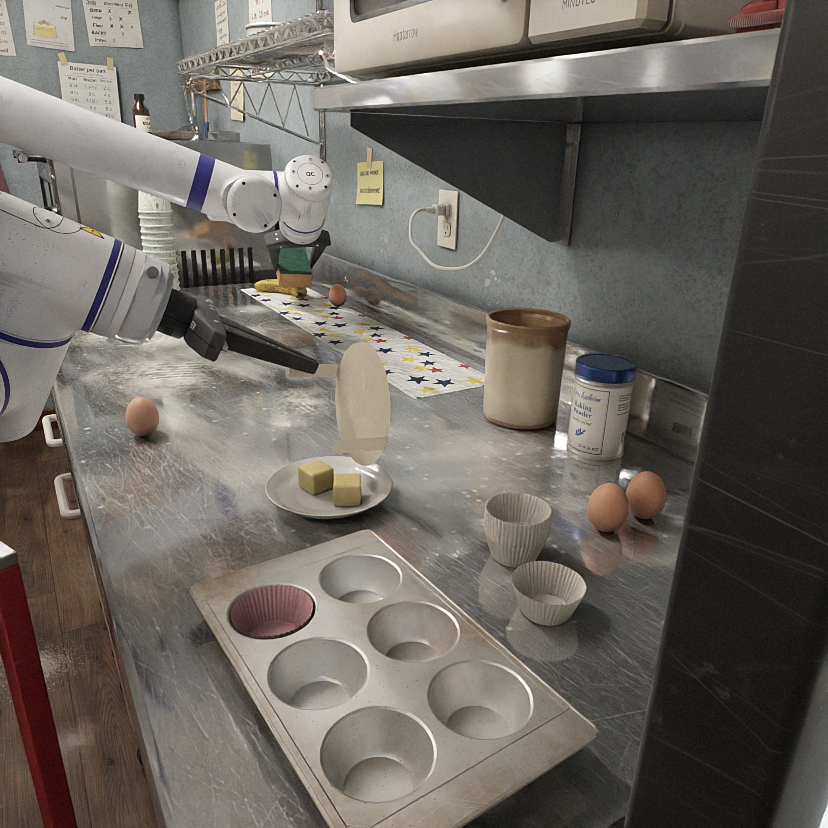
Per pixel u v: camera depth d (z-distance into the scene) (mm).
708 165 883
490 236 1304
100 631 1907
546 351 975
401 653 564
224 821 426
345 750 459
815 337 163
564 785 456
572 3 499
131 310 675
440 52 650
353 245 1826
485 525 688
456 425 1032
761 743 195
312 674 533
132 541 716
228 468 879
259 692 479
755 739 197
